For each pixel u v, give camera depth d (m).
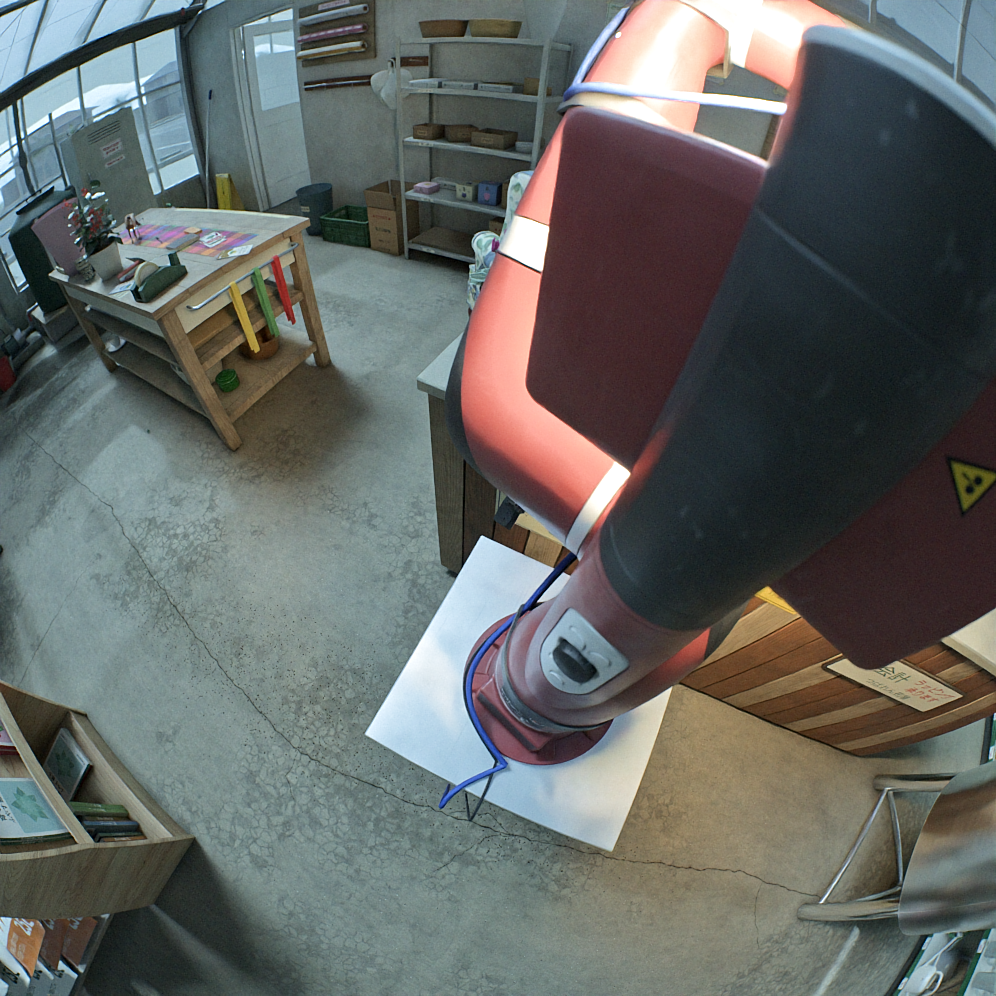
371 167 2.639
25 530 1.399
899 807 0.899
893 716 0.774
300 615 1.337
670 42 0.166
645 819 1.019
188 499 1.563
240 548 1.458
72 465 1.629
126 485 1.582
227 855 0.878
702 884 0.883
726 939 0.750
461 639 0.560
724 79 1.305
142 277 1.056
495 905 0.876
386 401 1.908
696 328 0.143
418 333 2.216
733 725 1.174
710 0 0.131
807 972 0.555
